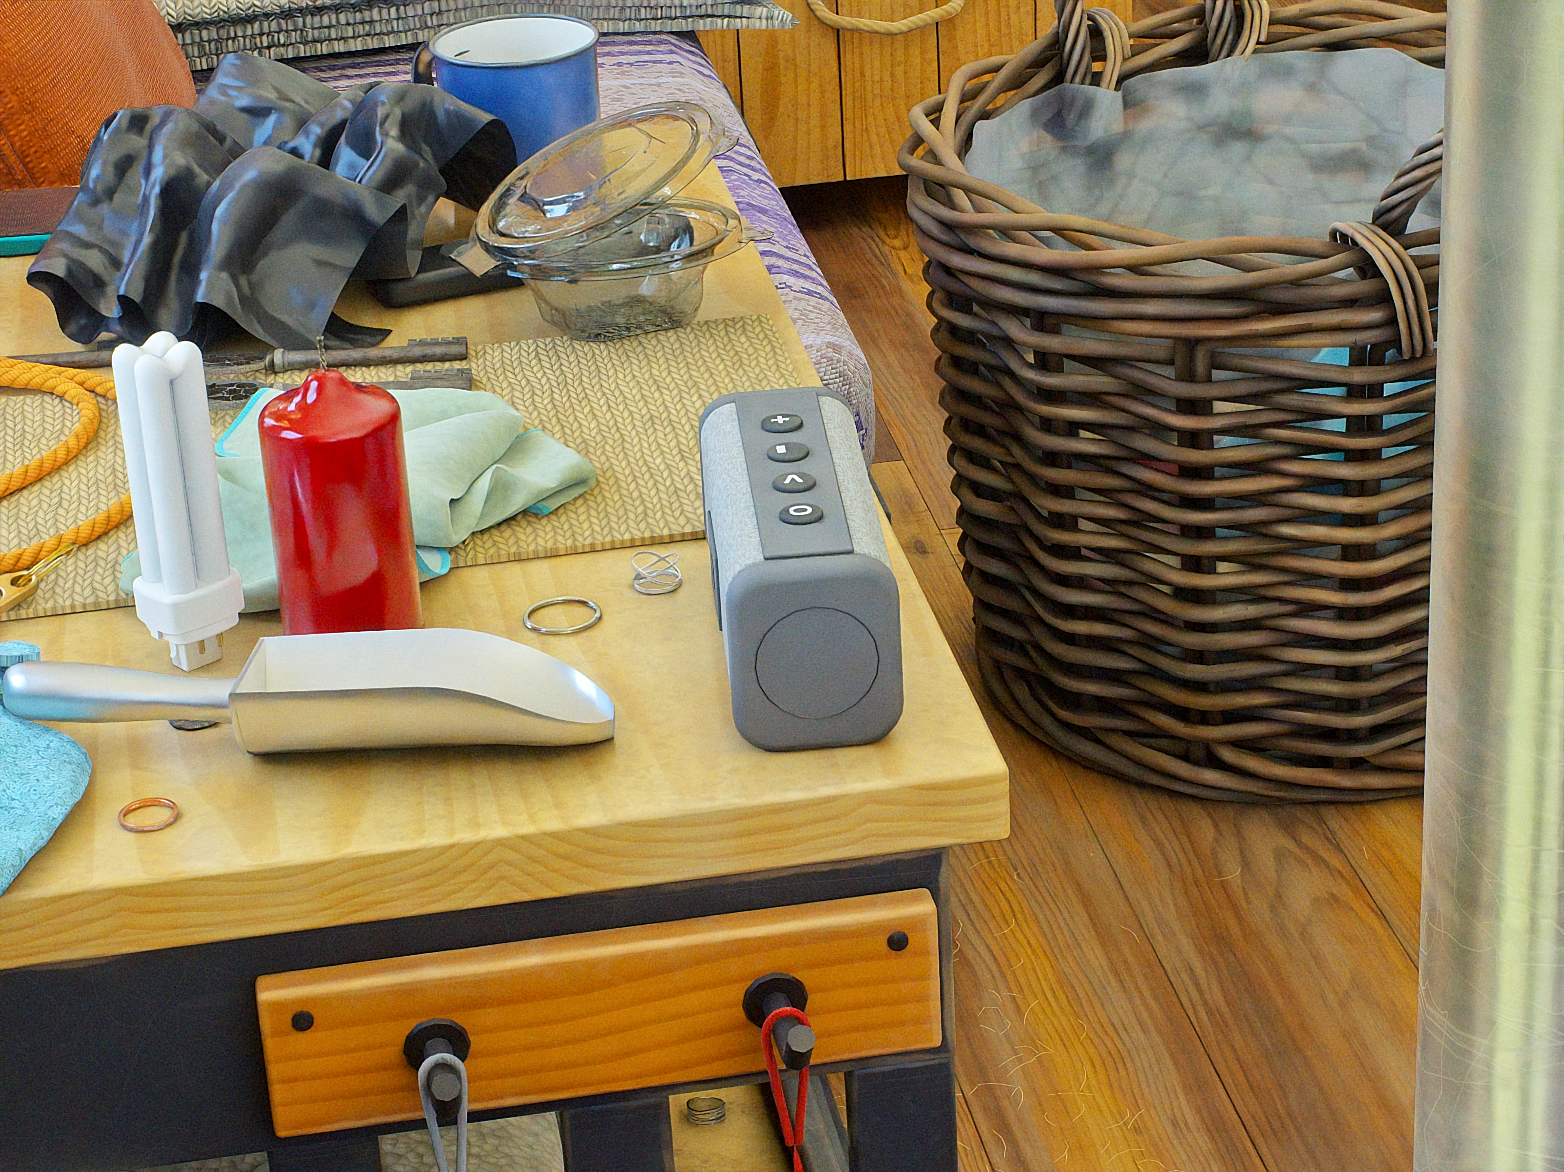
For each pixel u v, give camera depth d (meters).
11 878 1.224
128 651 1.393
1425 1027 0.382
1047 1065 2.183
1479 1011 0.372
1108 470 2.404
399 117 1.726
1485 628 0.353
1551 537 0.344
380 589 1.355
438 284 1.707
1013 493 2.465
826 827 1.271
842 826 1.272
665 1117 1.318
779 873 1.280
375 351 1.629
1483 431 0.345
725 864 1.270
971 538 2.547
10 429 1.589
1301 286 2.241
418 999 1.258
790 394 1.398
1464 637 0.356
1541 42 0.325
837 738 1.287
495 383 1.608
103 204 1.708
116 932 1.241
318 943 1.261
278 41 2.518
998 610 2.548
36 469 1.531
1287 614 2.380
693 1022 1.281
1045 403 2.368
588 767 1.289
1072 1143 2.108
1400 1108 2.122
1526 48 0.326
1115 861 2.397
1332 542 2.334
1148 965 2.279
